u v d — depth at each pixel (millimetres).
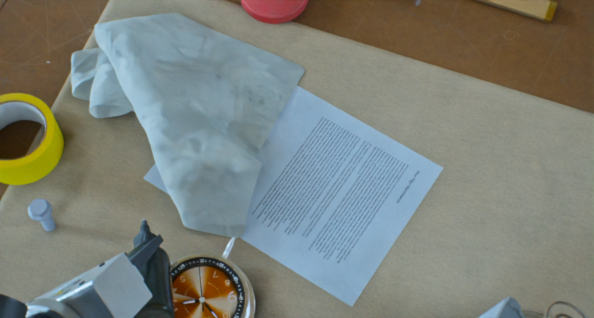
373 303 1216
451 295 1220
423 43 1367
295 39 1369
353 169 1289
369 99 1331
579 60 1355
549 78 1344
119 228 1257
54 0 1396
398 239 1250
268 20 1370
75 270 1234
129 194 1275
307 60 1355
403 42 1368
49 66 1353
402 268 1234
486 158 1295
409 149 1300
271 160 1294
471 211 1265
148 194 1275
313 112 1322
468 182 1281
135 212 1265
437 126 1314
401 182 1281
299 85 1339
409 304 1216
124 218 1262
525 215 1263
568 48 1363
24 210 1267
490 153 1298
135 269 1008
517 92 1334
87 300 954
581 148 1301
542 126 1314
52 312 949
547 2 1384
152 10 1388
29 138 1309
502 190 1277
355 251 1243
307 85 1339
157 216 1263
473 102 1328
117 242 1249
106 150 1301
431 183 1280
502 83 1341
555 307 1214
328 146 1302
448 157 1296
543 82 1342
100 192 1277
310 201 1270
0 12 1388
